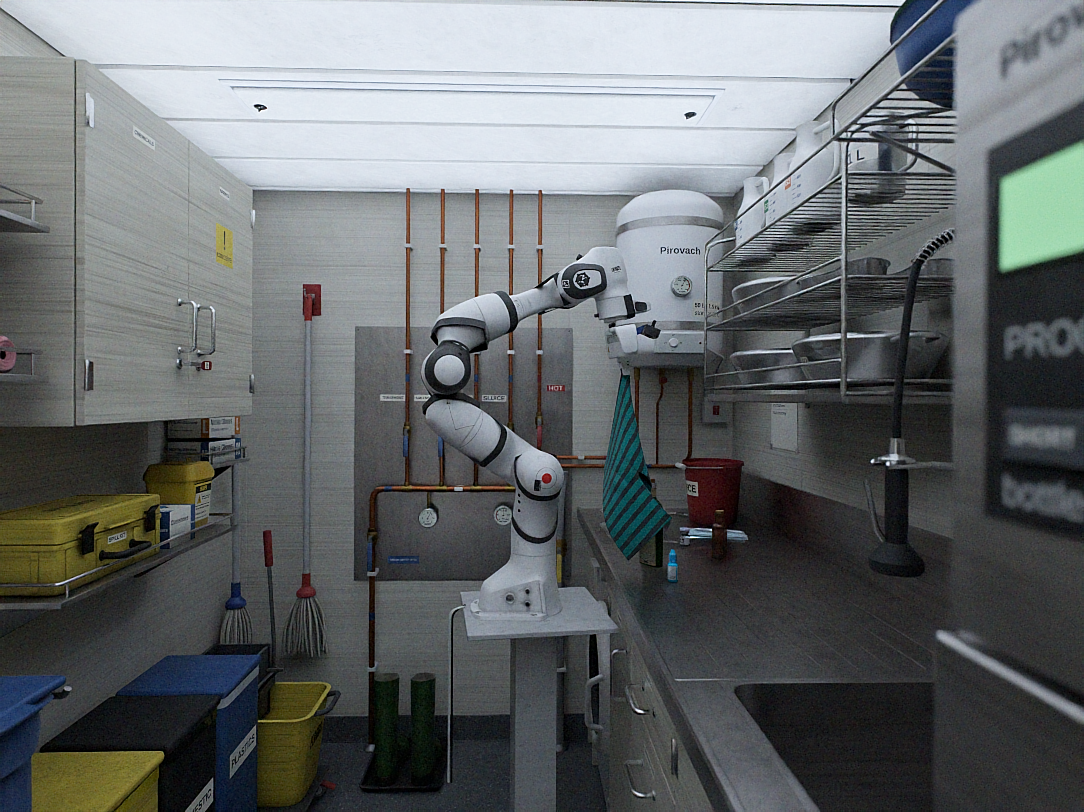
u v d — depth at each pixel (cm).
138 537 151.3
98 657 173.4
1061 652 30.6
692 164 232.4
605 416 265.1
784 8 139.6
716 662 109.2
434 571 262.9
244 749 186.8
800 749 102.0
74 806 124.6
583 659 265.1
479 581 263.9
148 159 142.4
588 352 264.9
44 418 121.7
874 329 160.0
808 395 126.3
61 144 121.7
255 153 221.5
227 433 218.1
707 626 127.2
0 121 121.4
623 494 167.9
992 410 34.8
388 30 147.0
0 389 121.5
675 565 157.0
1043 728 31.2
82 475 166.6
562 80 169.6
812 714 102.3
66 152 121.7
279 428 261.5
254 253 261.0
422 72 168.2
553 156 222.7
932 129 137.9
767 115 189.9
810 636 122.2
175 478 181.9
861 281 117.4
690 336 224.1
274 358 261.3
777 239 164.3
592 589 262.1
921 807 102.2
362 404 262.0
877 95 159.3
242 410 190.8
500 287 263.8
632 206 233.7
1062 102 30.7
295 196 261.4
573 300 166.4
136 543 148.1
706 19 142.1
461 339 157.3
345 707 262.5
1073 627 30.0
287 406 261.5
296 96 174.4
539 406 258.5
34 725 106.0
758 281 164.1
